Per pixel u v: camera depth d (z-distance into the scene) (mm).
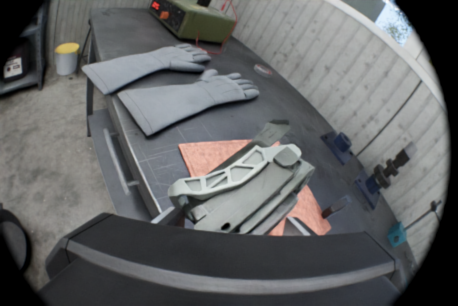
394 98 514
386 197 598
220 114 471
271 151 122
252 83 615
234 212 104
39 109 1180
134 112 344
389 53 476
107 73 379
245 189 111
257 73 742
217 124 443
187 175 331
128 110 356
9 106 1020
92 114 1152
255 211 100
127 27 624
